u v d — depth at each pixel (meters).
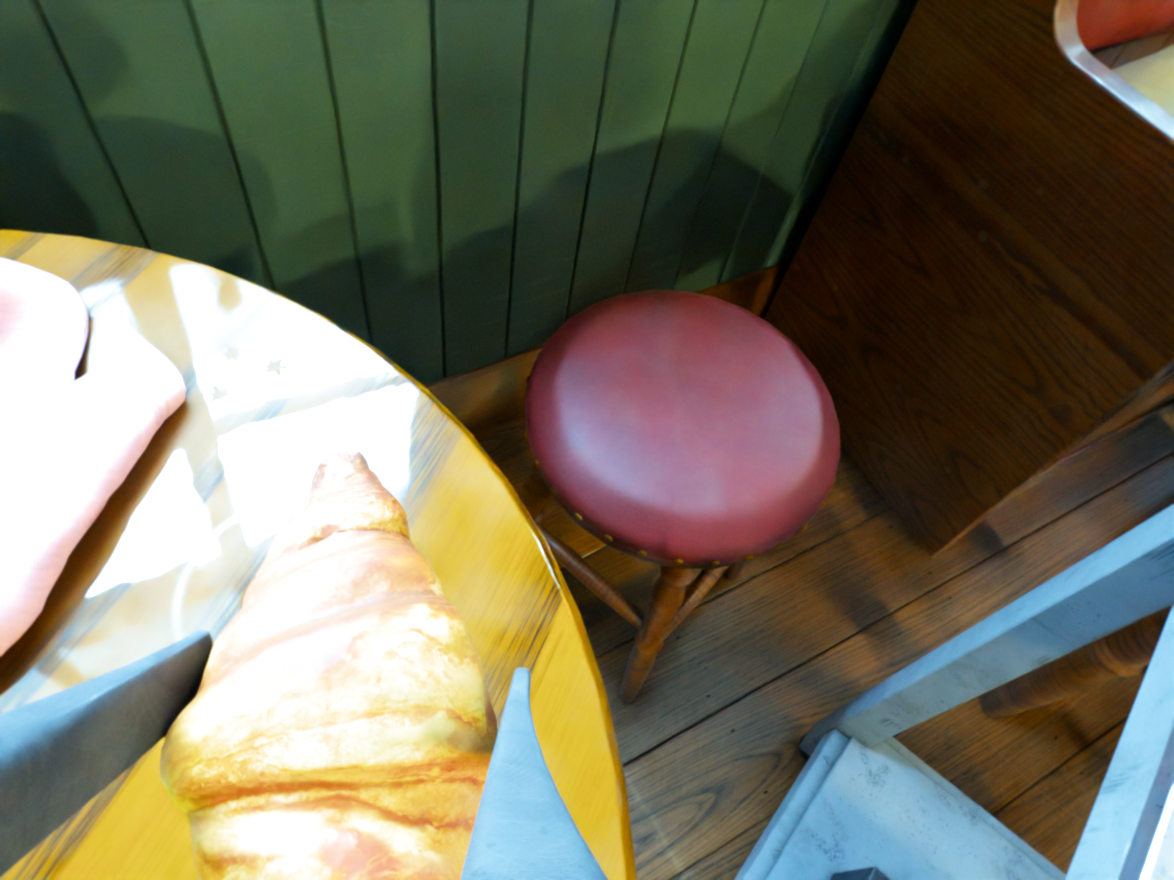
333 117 0.709
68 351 0.368
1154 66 0.964
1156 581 0.513
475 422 1.217
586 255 1.048
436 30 0.689
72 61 0.571
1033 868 0.859
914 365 1.114
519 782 0.118
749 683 1.085
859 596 1.174
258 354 0.388
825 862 0.839
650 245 1.100
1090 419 0.907
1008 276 0.935
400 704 0.147
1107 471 1.354
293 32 0.631
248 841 0.140
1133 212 0.788
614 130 0.889
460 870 0.151
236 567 0.330
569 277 1.068
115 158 0.643
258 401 0.373
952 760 1.061
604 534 0.716
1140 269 0.801
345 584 0.163
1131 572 0.521
